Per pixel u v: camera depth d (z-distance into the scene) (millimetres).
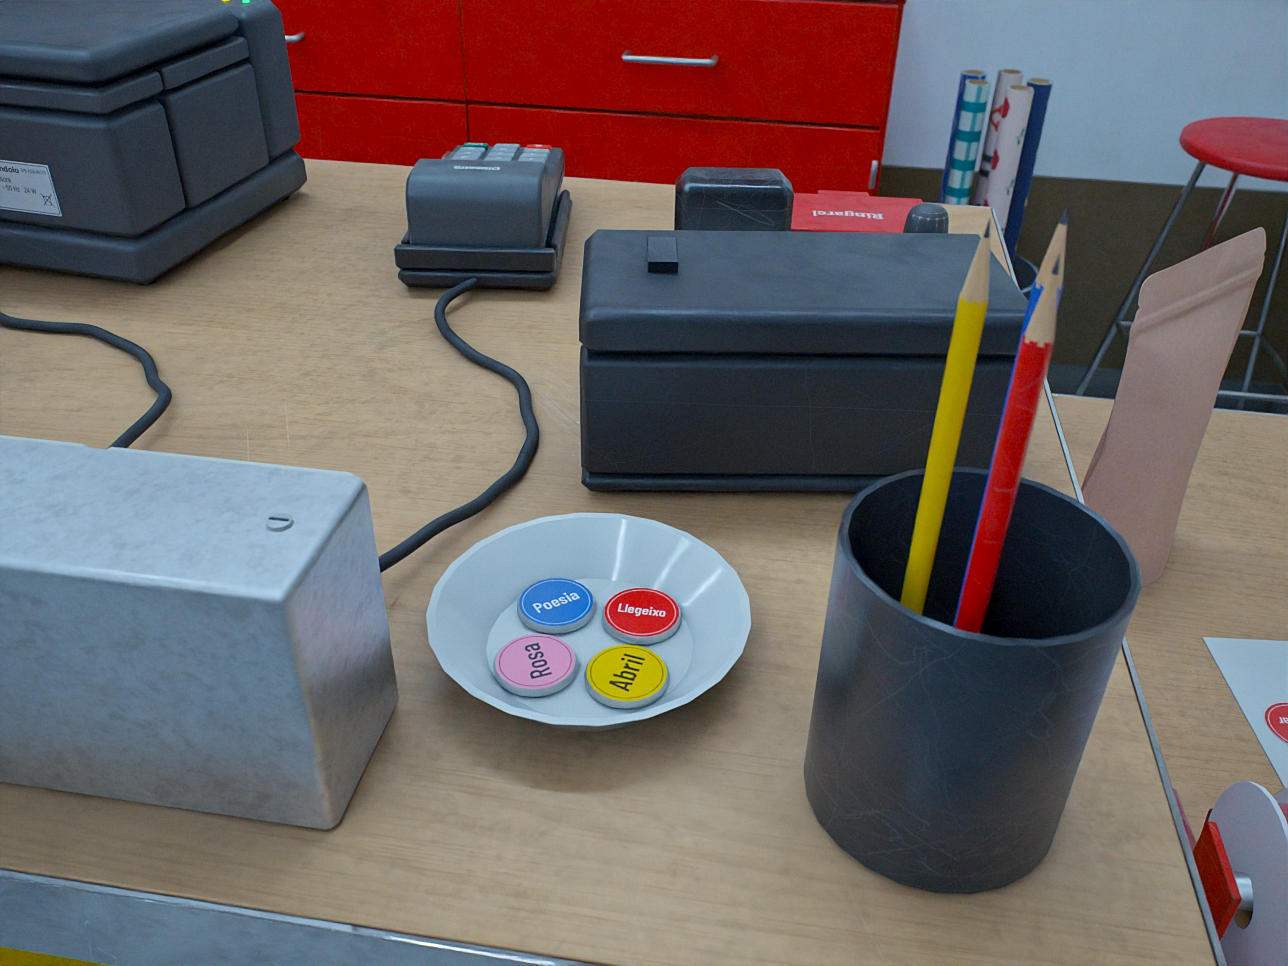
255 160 731
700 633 404
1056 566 329
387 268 695
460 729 372
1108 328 2338
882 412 462
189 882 320
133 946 331
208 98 674
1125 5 2007
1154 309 575
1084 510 313
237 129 707
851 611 293
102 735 325
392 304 651
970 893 320
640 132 1820
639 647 396
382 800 347
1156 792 355
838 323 440
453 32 1778
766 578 443
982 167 2040
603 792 351
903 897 321
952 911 317
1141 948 308
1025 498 327
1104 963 304
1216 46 2021
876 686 293
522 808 345
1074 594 325
